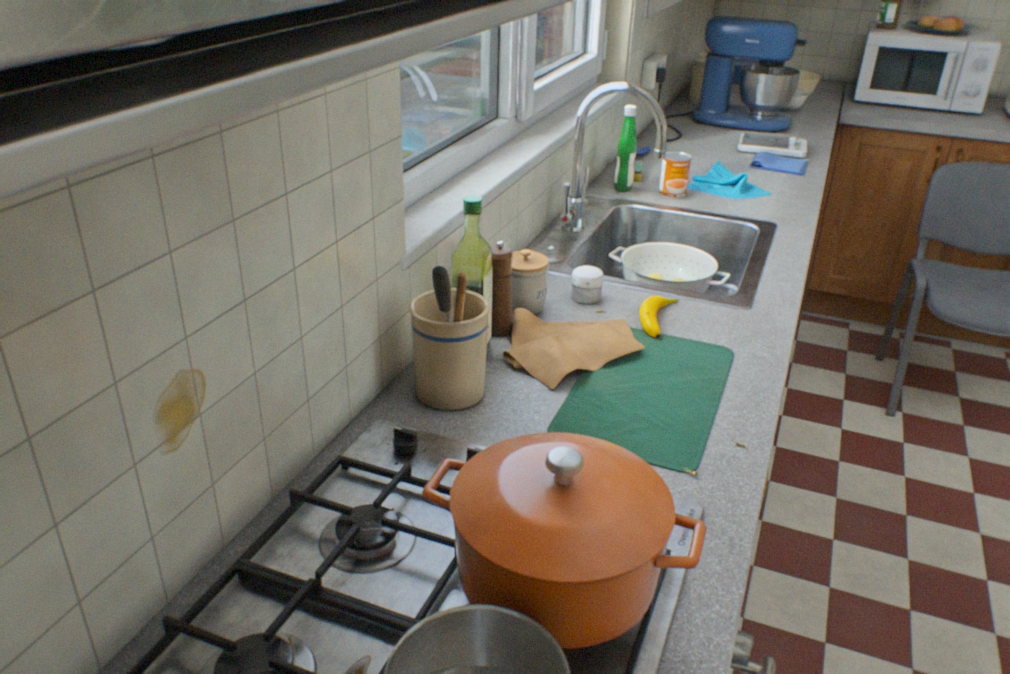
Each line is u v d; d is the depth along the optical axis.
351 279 1.193
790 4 3.609
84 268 0.745
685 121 2.978
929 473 2.685
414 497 1.119
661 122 1.811
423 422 1.284
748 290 1.732
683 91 3.415
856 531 2.433
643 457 1.217
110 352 0.793
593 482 0.883
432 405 1.313
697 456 1.222
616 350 1.459
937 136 3.107
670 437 1.263
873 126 3.138
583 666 0.885
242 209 0.934
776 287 1.756
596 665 0.886
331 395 1.207
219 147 0.878
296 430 1.136
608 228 2.137
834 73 3.664
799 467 2.695
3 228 0.662
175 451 0.910
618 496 0.868
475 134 1.786
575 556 0.806
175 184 0.829
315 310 1.120
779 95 2.830
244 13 0.173
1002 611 2.175
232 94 0.178
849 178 3.290
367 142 1.158
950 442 2.841
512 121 1.924
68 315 0.739
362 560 1.008
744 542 1.068
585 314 1.621
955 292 2.786
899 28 3.295
